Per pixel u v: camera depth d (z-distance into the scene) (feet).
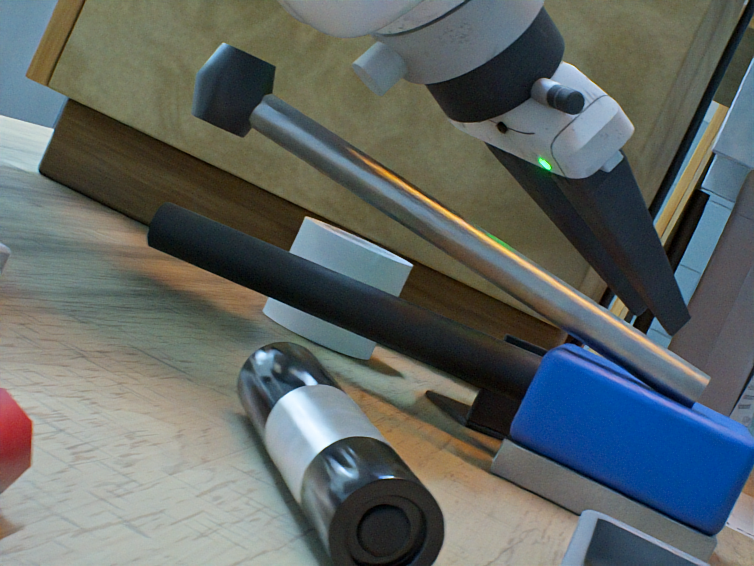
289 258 2.008
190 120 2.581
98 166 2.721
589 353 1.925
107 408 1.249
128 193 2.708
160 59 2.595
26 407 1.134
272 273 1.996
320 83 2.531
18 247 1.842
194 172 2.681
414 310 1.969
